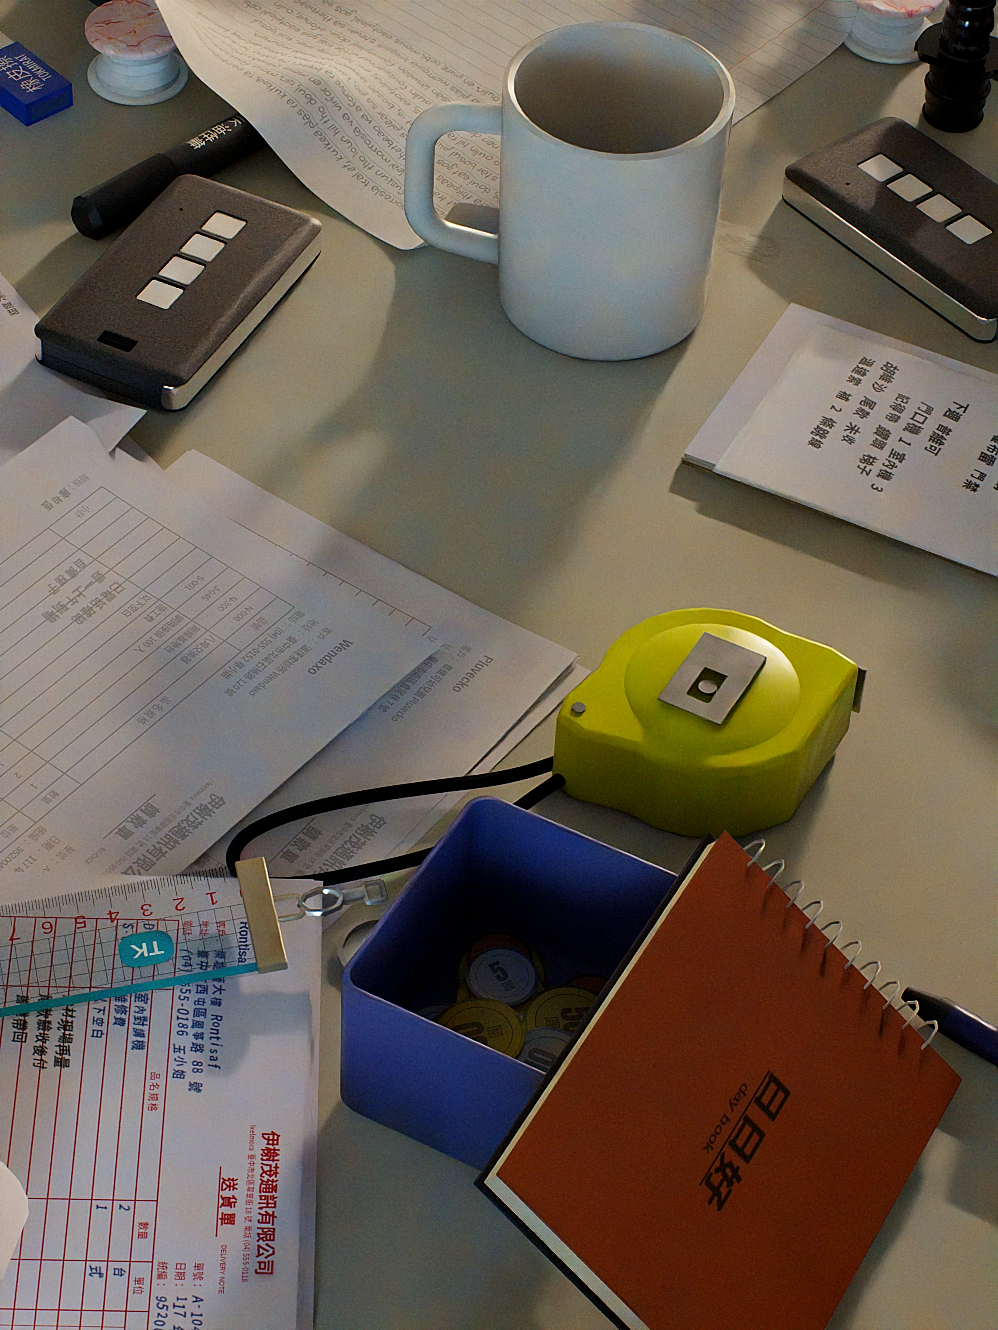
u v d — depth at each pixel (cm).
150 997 99.3
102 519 113.8
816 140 131.7
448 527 115.4
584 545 115.1
